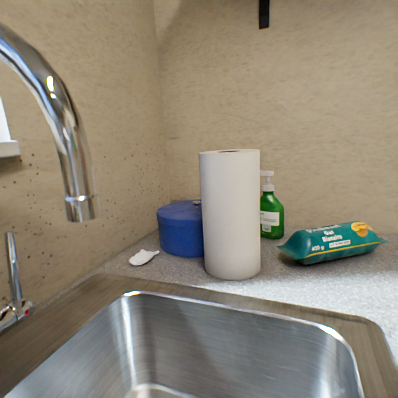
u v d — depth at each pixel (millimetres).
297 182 794
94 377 461
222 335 475
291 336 431
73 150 218
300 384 437
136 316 528
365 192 738
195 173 903
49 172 533
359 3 668
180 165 917
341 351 386
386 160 707
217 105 830
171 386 532
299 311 442
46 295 538
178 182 933
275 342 442
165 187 931
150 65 830
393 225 733
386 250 639
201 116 855
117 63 698
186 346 506
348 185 749
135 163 775
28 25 496
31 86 216
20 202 485
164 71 868
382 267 567
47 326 446
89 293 529
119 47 704
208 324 482
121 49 711
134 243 762
